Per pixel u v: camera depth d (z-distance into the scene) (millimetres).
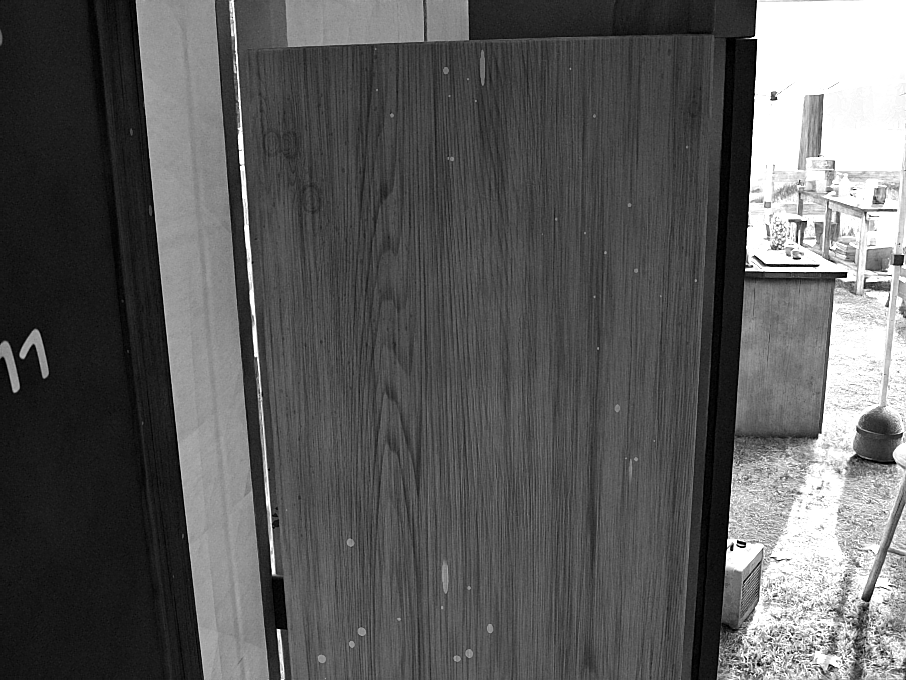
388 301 637
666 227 595
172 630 515
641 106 578
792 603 2961
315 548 696
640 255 602
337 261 635
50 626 399
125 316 460
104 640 447
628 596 666
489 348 634
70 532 416
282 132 618
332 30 1002
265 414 786
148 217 480
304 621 714
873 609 2881
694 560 2079
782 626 2809
